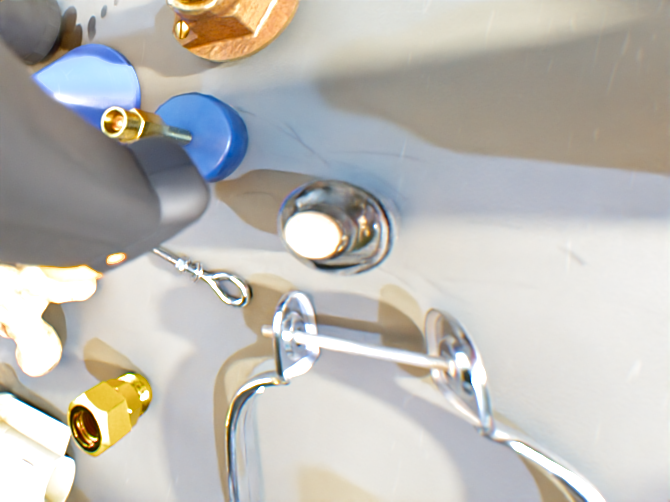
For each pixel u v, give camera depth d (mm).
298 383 211
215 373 241
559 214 155
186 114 240
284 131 226
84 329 314
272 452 216
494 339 164
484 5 175
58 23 349
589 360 147
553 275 155
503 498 159
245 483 205
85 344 312
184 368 255
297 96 223
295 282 216
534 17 164
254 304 229
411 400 180
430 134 183
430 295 178
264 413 220
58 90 279
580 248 151
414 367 180
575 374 149
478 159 172
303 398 208
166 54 284
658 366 137
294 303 200
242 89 245
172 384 259
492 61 171
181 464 250
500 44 170
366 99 201
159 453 261
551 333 154
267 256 226
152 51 293
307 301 205
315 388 205
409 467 178
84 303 316
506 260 164
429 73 185
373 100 199
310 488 203
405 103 190
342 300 201
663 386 136
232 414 207
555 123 158
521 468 156
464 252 172
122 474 279
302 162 218
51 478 310
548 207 157
